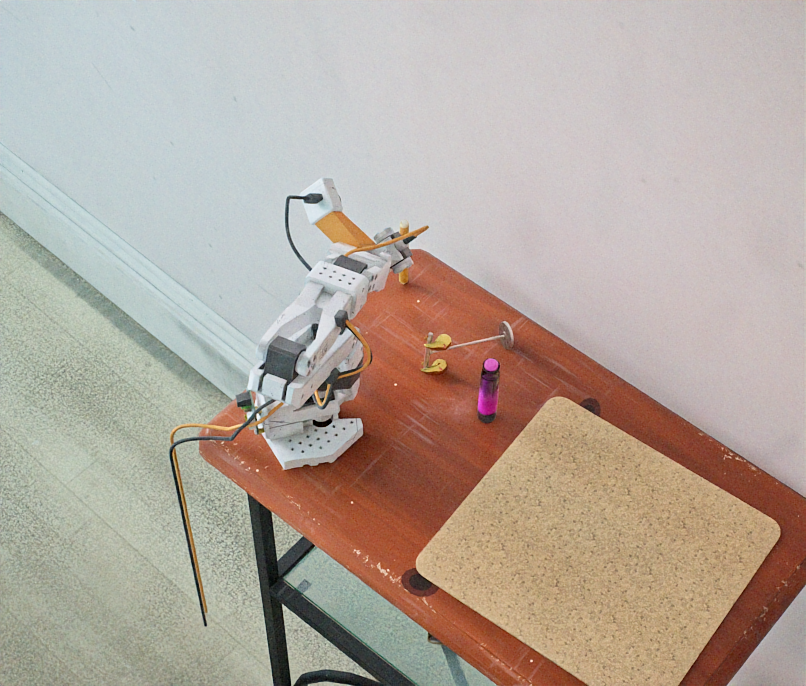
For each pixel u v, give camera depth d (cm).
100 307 262.8
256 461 159.1
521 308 176.2
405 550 153.1
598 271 161.2
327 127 182.0
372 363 166.4
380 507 156.0
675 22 131.2
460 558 152.3
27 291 264.8
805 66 123.9
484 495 156.5
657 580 151.1
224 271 227.8
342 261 151.3
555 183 157.1
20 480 242.8
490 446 160.3
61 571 233.5
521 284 173.1
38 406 251.0
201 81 197.0
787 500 156.8
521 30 146.1
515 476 157.9
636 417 162.6
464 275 180.6
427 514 155.5
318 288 147.8
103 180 238.9
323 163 187.8
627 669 145.6
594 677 145.1
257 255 216.6
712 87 132.8
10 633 227.5
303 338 150.1
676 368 161.9
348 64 170.6
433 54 158.3
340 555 154.1
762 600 150.2
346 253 152.8
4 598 230.8
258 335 233.3
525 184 160.9
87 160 238.6
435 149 168.7
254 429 161.4
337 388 154.9
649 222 150.2
